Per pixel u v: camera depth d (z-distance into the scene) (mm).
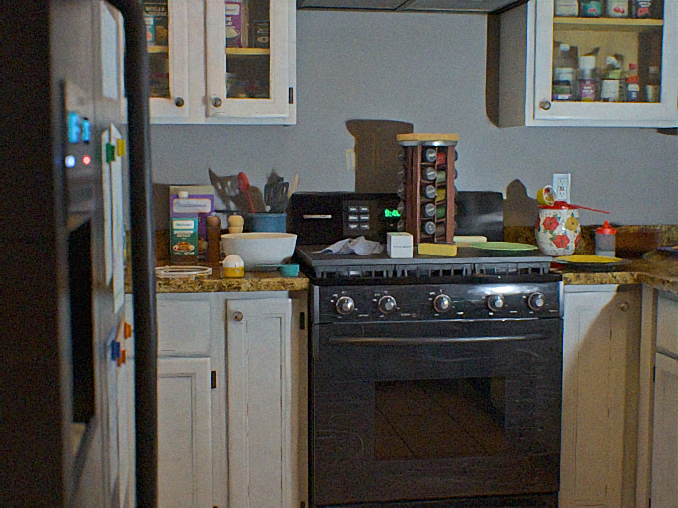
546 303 2964
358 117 3495
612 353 3105
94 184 1152
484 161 3583
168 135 3398
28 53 787
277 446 2971
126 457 1671
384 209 3449
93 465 1088
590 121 3331
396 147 3527
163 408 2906
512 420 2977
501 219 3516
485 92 3558
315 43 3445
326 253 3108
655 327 3019
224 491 2971
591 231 3654
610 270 3083
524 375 2969
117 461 1463
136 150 1130
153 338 1158
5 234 799
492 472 2984
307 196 3411
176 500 2940
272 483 2980
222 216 3455
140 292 1146
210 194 3350
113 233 1443
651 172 3688
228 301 2899
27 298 806
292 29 3145
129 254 3399
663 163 3692
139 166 1131
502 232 3514
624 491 3177
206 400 2915
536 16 3252
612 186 3669
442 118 3543
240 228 3304
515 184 3610
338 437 2898
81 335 1122
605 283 3028
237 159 3443
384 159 3525
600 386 3115
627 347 3128
